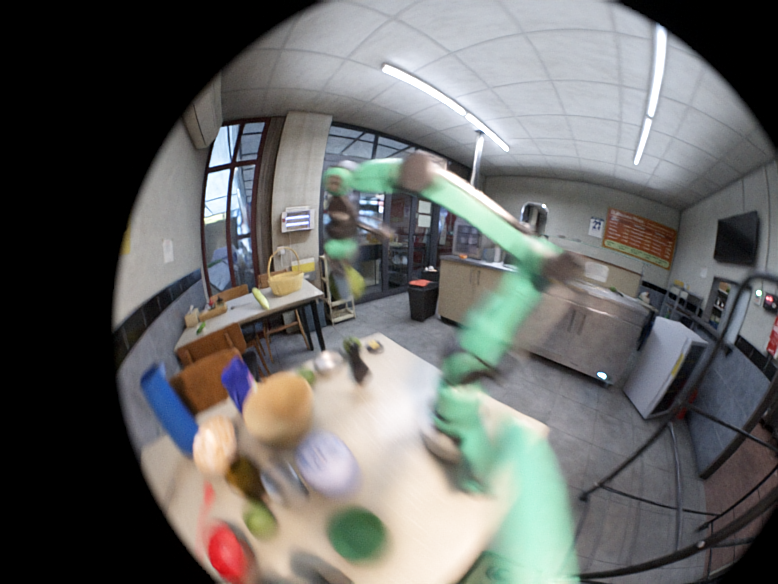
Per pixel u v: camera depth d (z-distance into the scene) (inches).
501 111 55.33
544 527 2.21
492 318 11.31
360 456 12.91
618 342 57.87
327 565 4.29
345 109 43.86
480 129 75.08
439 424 13.43
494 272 79.57
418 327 97.46
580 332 65.47
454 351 12.12
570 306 65.07
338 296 11.81
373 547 6.68
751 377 15.97
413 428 16.62
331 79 21.39
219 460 5.58
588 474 36.24
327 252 8.76
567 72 21.92
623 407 57.48
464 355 11.66
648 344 55.30
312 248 73.22
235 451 6.85
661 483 27.55
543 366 78.87
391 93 40.54
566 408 57.95
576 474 36.74
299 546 4.52
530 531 2.18
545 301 69.96
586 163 86.08
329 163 63.66
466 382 11.65
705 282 53.02
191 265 20.08
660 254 102.44
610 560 14.75
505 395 62.22
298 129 37.44
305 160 49.73
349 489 9.45
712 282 46.34
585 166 90.81
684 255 78.30
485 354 12.20
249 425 8.41
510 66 25.78
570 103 37.73
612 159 67.88
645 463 35.23
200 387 10.43
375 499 10.04
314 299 43.88
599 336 61.62
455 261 88.99
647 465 34.42
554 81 28.28
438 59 23.92
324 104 34.58
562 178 126.73
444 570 6.23
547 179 135.01
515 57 21.08
